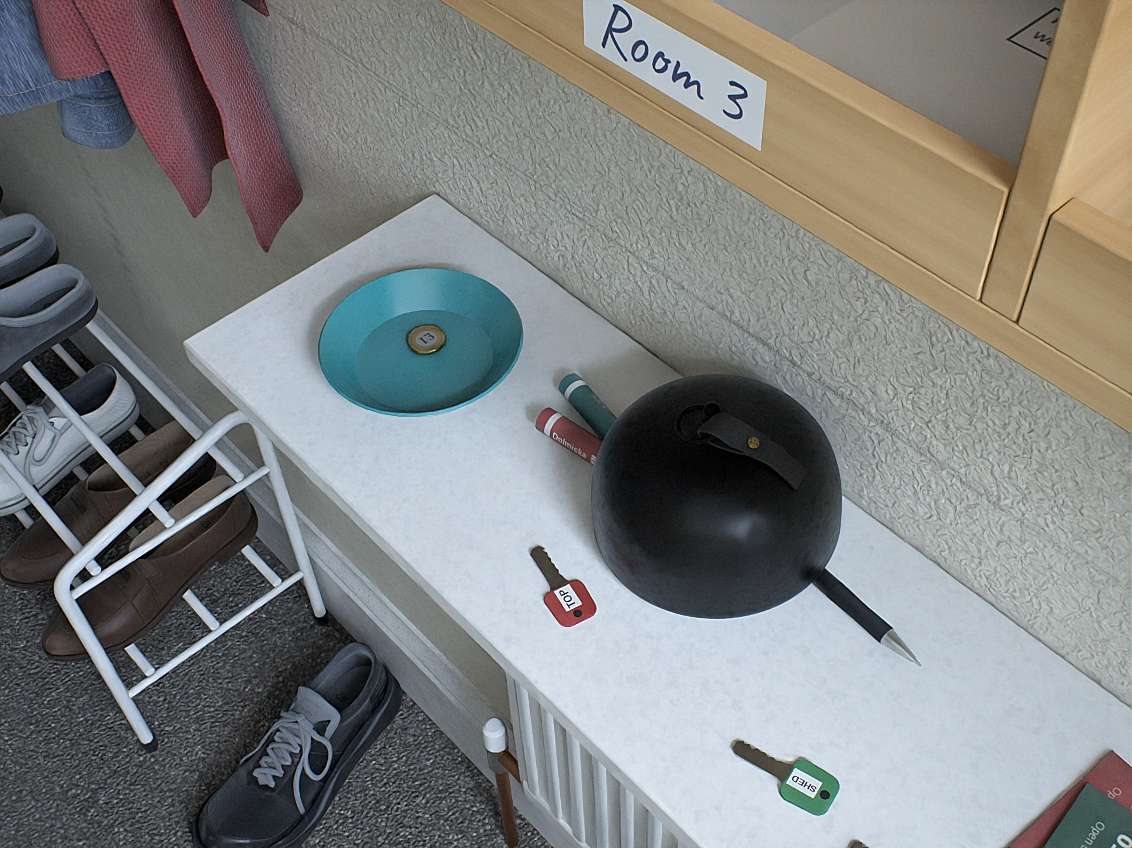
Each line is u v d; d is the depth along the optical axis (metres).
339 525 1.573
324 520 1.612
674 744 0.640
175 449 1.754
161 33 0.976
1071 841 0.600
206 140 1.080
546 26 0.439
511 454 0.758
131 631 1.593
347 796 1.612
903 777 0.626
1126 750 0.631
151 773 1.639
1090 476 0.582
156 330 1.731
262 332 0.826
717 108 0.395
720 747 0.638
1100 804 0.610
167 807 1.610
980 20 0.433
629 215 0.745
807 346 0.686
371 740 1.649
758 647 0.673
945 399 0.627
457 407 0.752
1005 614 0.683
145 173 1.391
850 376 0.673
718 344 0.748
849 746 0.637
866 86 0.358
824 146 0.370
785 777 0.625
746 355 0.733
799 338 0.688
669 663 0.668
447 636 1.483
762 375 0.732
